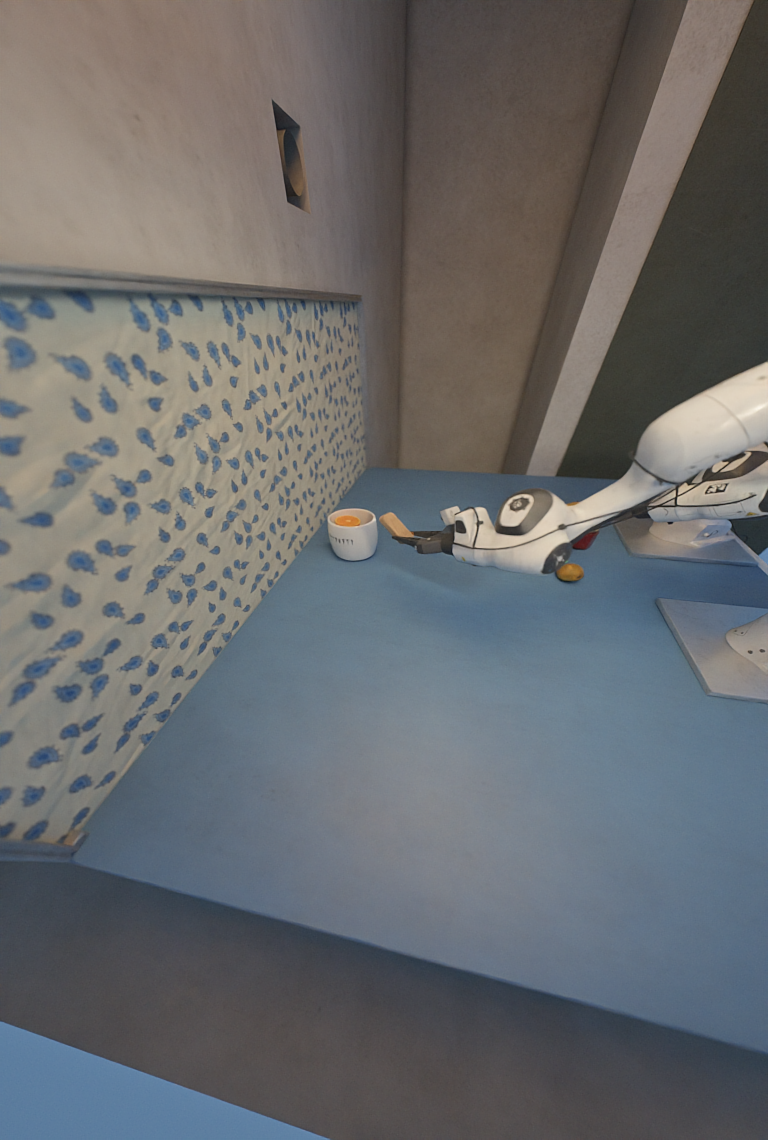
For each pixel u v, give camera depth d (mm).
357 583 1008
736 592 948
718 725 650
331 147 988
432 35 1401
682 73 879
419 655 794
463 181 1675
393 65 1332
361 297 1222
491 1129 759
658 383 1374
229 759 616
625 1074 810
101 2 415
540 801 556
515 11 1333
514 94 1470
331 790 574
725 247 1079
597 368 1377
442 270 1930
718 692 687
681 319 1221
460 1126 762
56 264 416
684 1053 831
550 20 1335
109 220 463
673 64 872
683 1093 789
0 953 982
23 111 366
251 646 825
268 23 678
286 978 936
